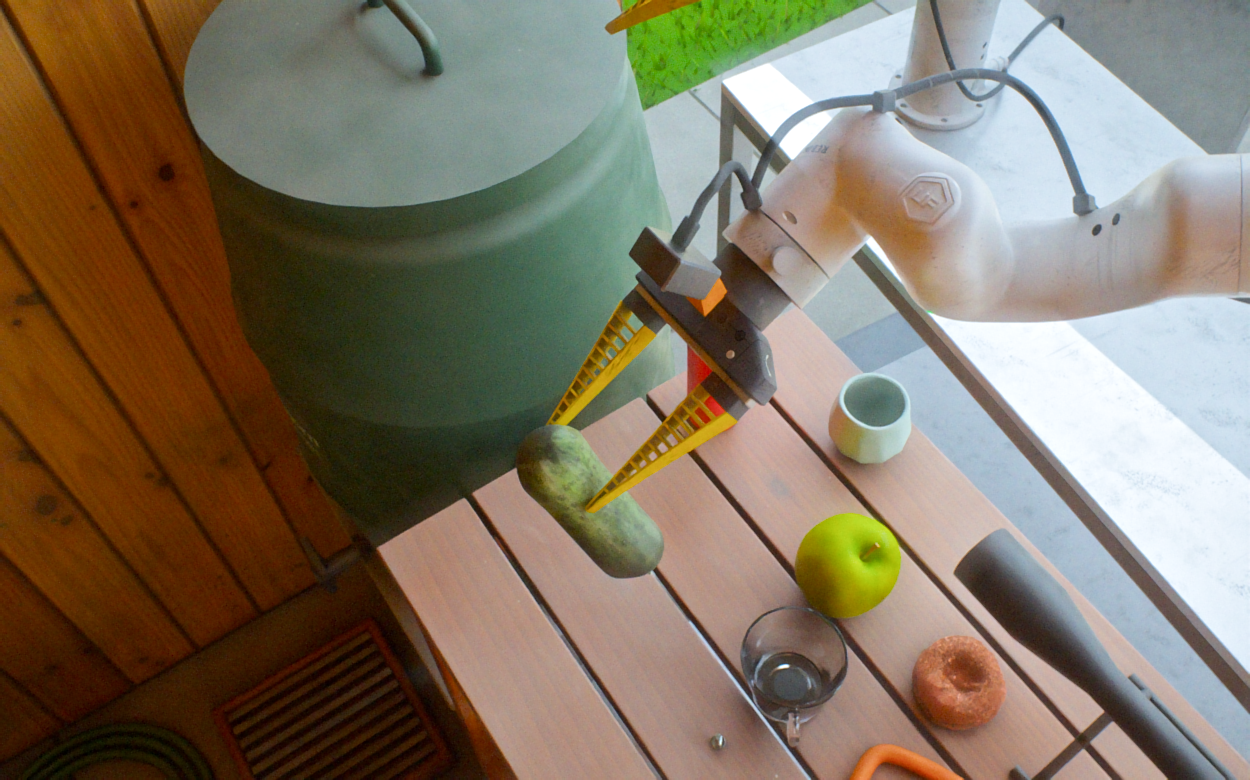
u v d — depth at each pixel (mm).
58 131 1265
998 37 1576
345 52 1095
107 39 1228
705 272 743
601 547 827
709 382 786
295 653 2061
